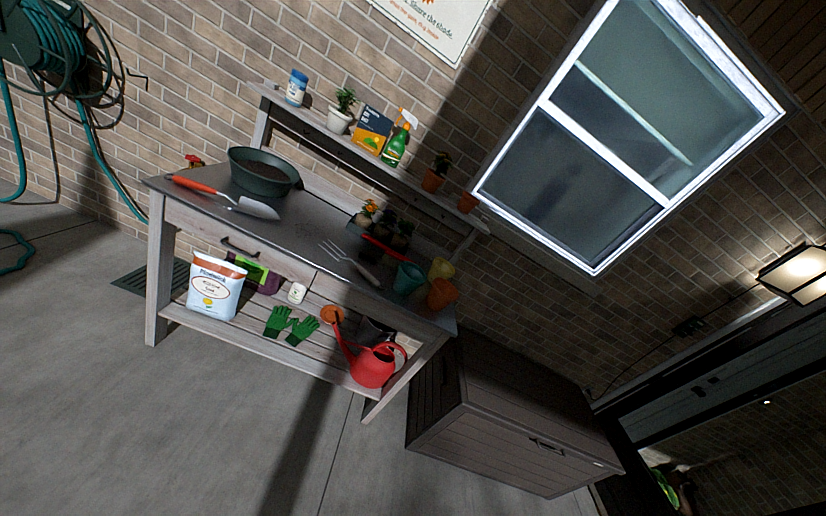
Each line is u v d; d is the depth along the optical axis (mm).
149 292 992
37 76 1111
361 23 966
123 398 991
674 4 909
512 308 1617
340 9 950
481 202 1298
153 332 1108
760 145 1097
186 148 1230
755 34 917
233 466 1011
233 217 830
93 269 1264
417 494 1278
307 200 1167
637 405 1866
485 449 1359
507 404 1287
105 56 1062
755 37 921
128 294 1263
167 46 1034
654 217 1298
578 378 1919
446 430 1285
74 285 1175
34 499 746
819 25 897
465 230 1295
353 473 1202
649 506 1596
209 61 1051
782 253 1337
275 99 945
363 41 993
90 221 1432
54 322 1048
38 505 742
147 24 1002
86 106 1161
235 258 1269
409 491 1269
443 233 1383
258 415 1176
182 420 1032
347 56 1019
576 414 1543
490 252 1425
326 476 1141
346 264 962
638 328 1644
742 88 1018
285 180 1096
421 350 1122
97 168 1303
